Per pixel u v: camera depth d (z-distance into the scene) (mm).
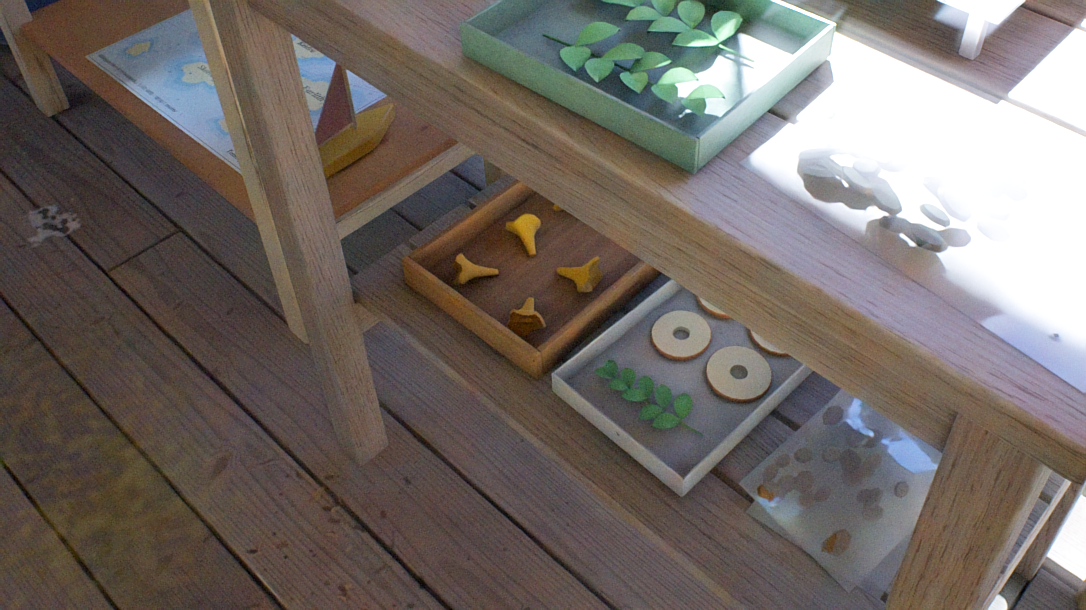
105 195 1631
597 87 596
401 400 1347
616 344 1072
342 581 1165
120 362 1389
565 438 992
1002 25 656
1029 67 622
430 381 1370
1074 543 1207
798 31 628
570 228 1197
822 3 673
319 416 1328
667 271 625
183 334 1425
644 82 581
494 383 1039
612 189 561
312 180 988
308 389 1359
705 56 620
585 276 1110
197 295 1478
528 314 1067
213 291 1484
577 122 579
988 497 511
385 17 656
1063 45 640
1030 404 440
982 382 449
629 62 614
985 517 520
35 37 1640
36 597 1148
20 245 1548
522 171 681
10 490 1246
